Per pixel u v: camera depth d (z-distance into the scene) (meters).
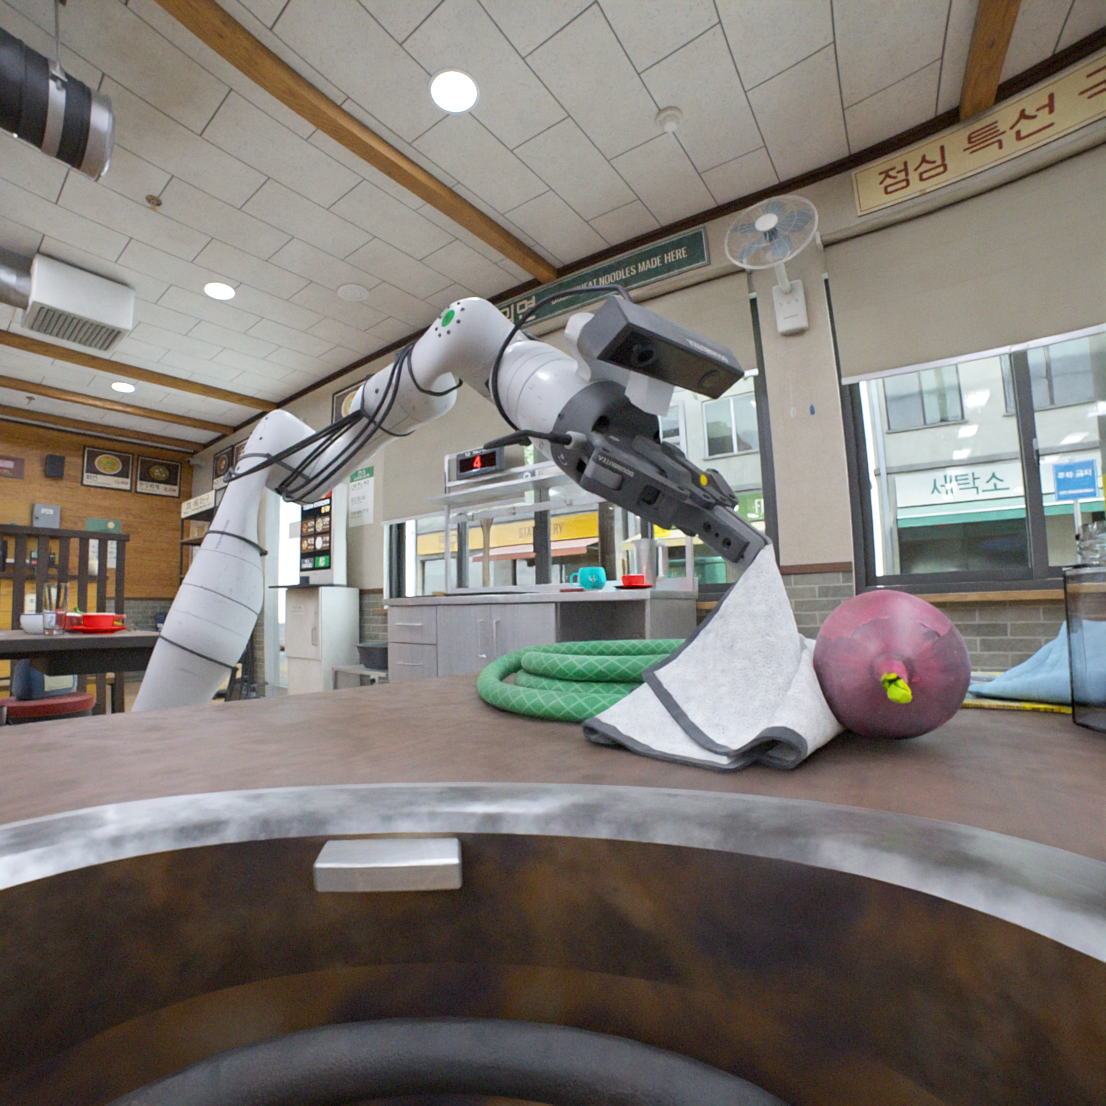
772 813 0.163
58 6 1.508
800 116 1.912
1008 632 1.755
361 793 0.194
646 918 0.160
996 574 1.860
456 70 1.737
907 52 1.679
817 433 2.201
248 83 1.753
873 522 2.146
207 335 3.549
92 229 2.417
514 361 0.423
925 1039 0.115
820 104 1.859
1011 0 1.504
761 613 0.274
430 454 3.568
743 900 0.146
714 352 0.350
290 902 0.161
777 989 0.139
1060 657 0.339
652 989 0.157
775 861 0.142
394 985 0.167
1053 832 0.136
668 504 0.311
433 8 1.538
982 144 1.830
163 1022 0.142
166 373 4.083
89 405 4.411
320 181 2.241
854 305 2.076
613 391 0.364
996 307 1.772
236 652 0.578
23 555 2.327
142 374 3.945
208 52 1.648
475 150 2.117
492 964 0.169
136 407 4.684
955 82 1.781
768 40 1.637
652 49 1.671
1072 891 0.105
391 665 2.877
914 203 1.964
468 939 0.170
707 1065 0.122
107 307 2.775
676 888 0.156
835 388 2.156
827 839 0.140
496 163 2.196
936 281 1.890
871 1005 0.123
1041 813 0.149
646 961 0.158
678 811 0.171
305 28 1.585
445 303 3.381
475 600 2.516
